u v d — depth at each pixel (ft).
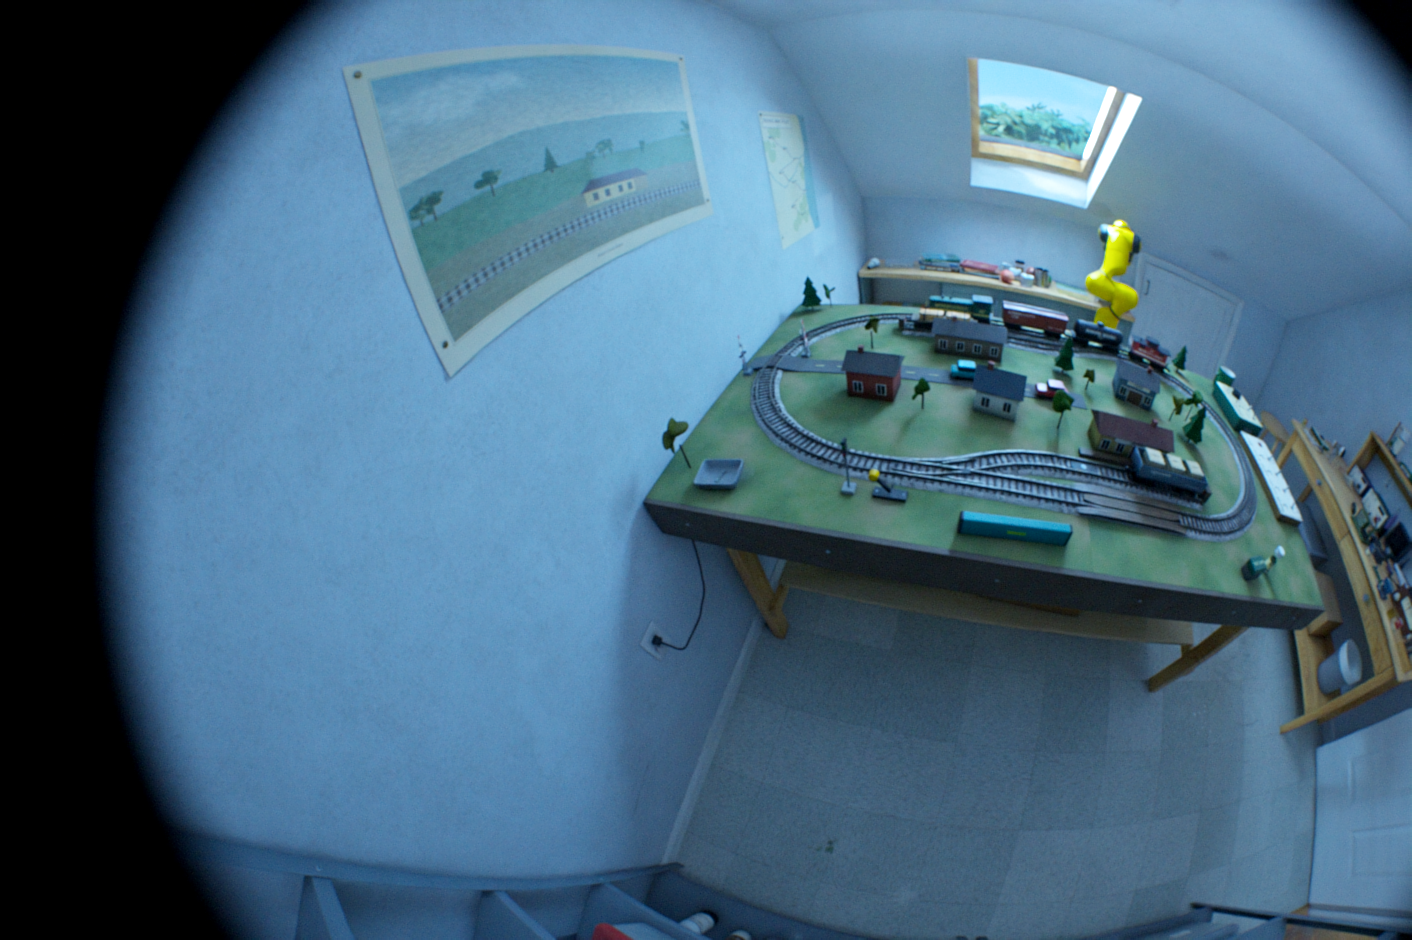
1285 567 1.489
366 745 0.539
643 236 1.931
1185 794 2.569
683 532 2.726
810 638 4.944
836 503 2.366
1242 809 1.917
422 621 1.031
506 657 1.552
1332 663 1.755
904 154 4.448
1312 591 1.265
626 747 2.591
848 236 5.859
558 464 1.853
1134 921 1.629
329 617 0.505
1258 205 1.511
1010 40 1.350
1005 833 3.072
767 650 4.892
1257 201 1.461
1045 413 2.724
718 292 2.949
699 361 2.964
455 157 0.501
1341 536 1.875
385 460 0.802
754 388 3.226
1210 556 1.747
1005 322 3.479
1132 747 3.298
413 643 0.963
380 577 0.806
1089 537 2.005
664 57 1.090
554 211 1.226
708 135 2.001
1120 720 3.575
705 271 2.694
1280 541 1.629
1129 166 2.717
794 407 3.018
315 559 0.457
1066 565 1.920
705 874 3.048
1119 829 2.655
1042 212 5.163
